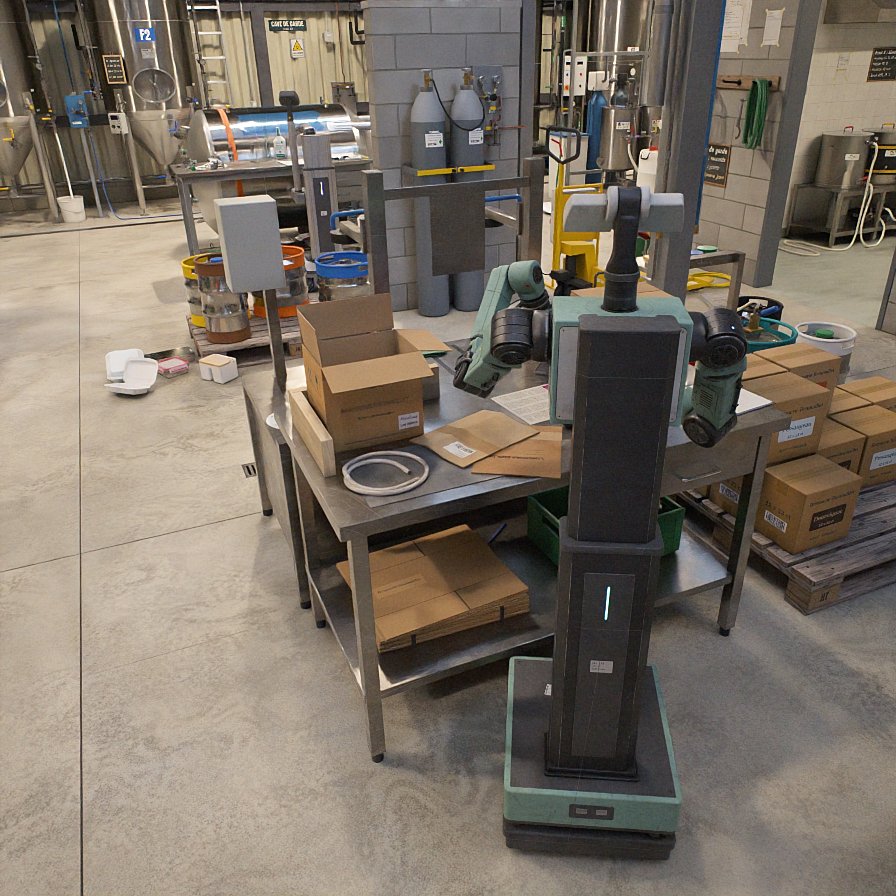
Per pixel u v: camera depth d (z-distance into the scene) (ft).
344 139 23.124
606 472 4.579
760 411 7.054
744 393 7.392
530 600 7.523
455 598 7.246
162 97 28.729
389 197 7.175
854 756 6.799
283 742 7.063
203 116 22.146
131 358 14.686
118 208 31.728
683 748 6.913
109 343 16.918
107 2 26.743
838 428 9.697
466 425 6.813
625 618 5.008
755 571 9.194
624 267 4.541
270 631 8.417
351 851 6.090
